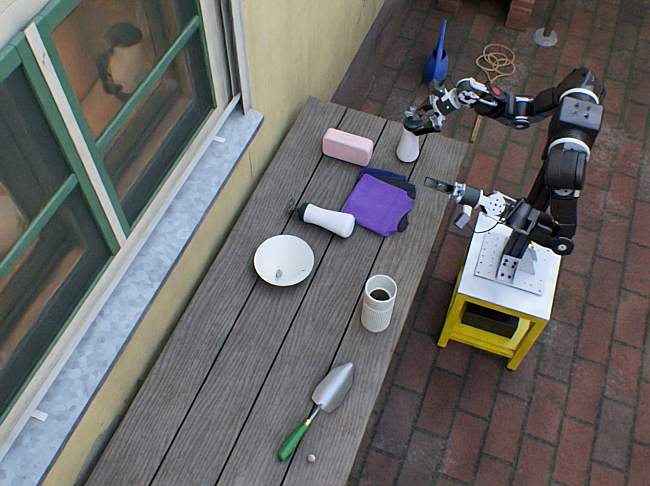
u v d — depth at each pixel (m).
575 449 2.477
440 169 2.146
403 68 3.584
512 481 2.406
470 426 2.513
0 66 0.978
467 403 2.563
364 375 1.751
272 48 1.914
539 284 2.309
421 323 2.746
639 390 2.613
